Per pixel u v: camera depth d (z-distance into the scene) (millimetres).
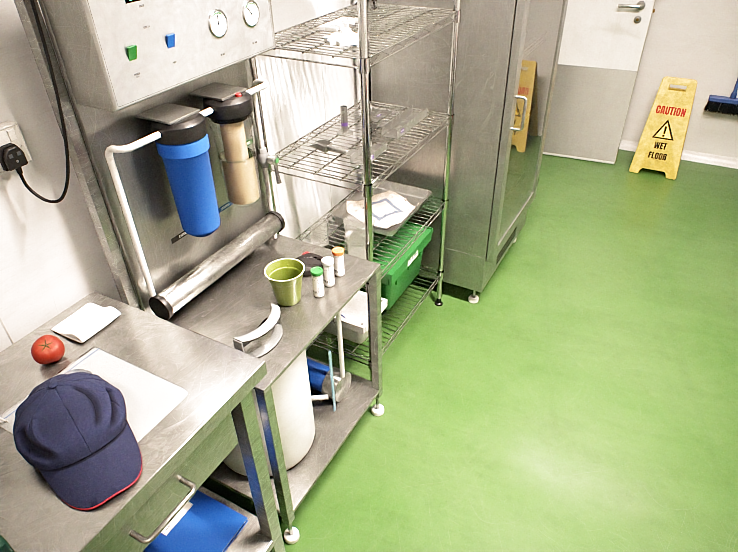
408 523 1863
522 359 2466
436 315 2721
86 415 1012
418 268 2622
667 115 3719
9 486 1004
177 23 1241
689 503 1897
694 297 2787
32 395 1033
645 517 1861
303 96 2096
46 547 911
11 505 974
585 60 3726
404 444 2118
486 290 2872
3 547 865
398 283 2430
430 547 1795
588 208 3526
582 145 4034
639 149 3854
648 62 3896
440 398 2297
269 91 1917
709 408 2223
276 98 1960
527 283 2912
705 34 3656
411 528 1849
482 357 2482
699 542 1788
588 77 3774
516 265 3044
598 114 3876
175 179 1396
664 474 1989
